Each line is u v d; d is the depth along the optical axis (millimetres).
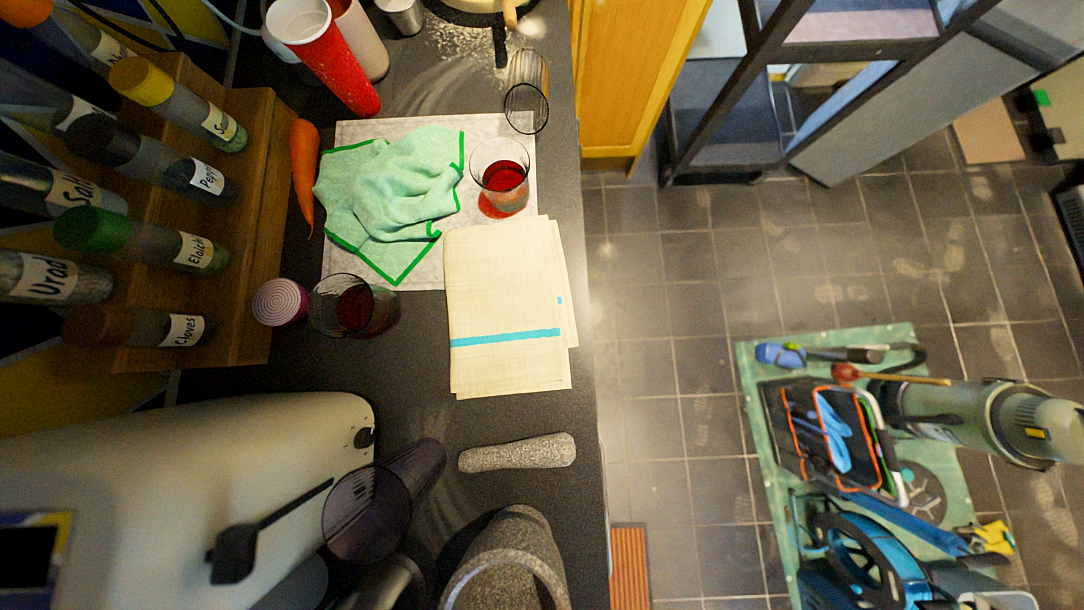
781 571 1079
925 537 757
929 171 1362
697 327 1242
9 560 148
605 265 1295
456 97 395
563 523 301
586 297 344
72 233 215
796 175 1364
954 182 1350
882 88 814
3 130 232
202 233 315
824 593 973
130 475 144
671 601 1065
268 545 190
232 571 154
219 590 163
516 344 325
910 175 1359
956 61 831
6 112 235
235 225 316
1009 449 850
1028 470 1131
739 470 1141
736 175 1367
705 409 1183
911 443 1152
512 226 337
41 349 246
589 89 873
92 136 223
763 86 1227
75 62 253
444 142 363
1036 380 1191
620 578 1075
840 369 1171
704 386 1199
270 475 194
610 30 707
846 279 1273
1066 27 697
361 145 375
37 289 216
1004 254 1287
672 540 1100
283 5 292
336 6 354
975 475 1130
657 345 1230
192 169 279
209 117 290
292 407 246
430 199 330
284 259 356
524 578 270
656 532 1106
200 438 177
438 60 406
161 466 153
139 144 239
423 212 333
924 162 1370
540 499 306
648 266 1292
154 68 251
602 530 300
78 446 158
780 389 1073
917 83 911
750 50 724
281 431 213
